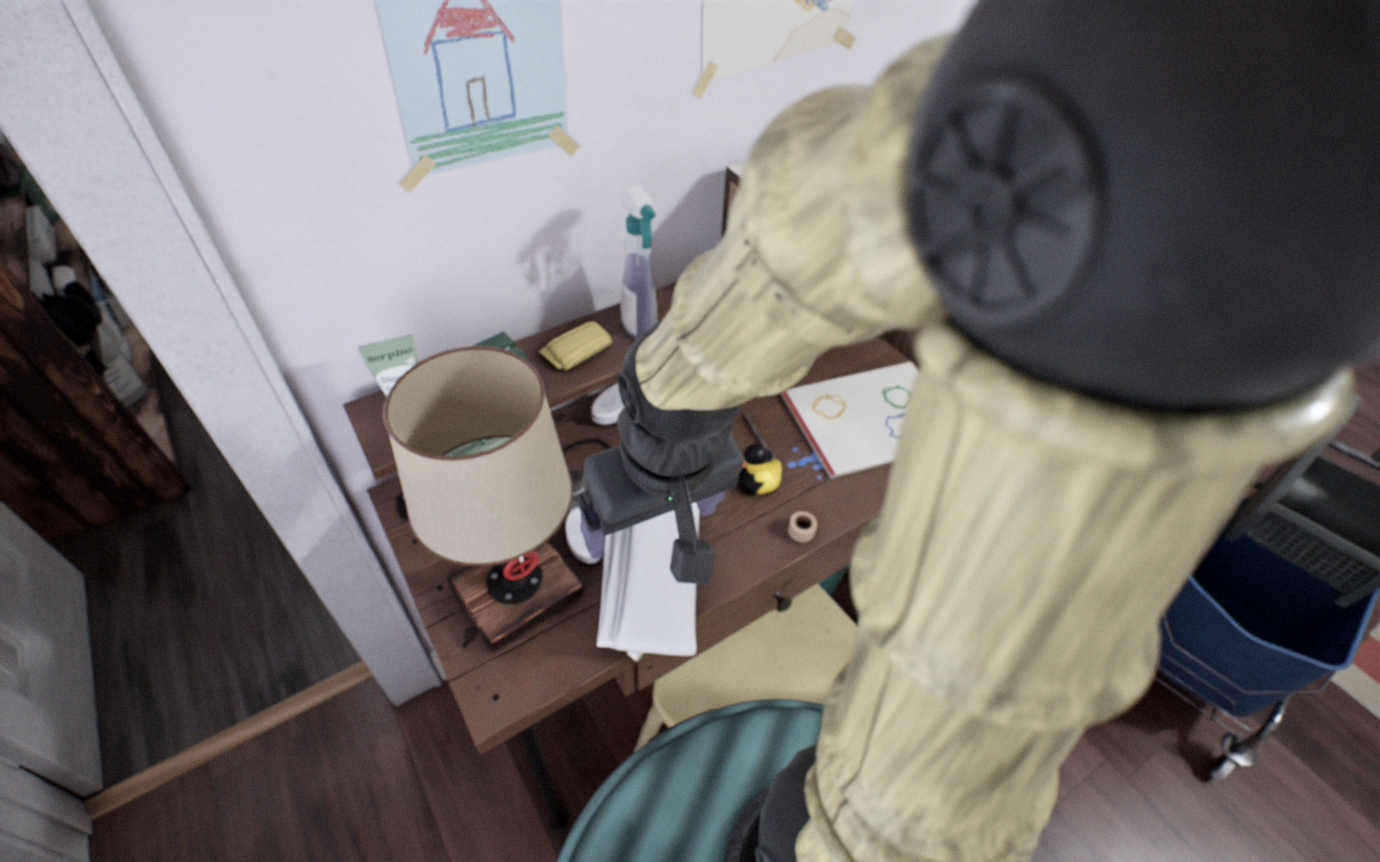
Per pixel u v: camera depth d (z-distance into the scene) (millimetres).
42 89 662
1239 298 107
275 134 802
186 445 2189
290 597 1857
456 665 986
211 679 1707
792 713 563
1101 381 130
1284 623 1711
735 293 266
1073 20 109
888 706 236
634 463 487
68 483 1862
